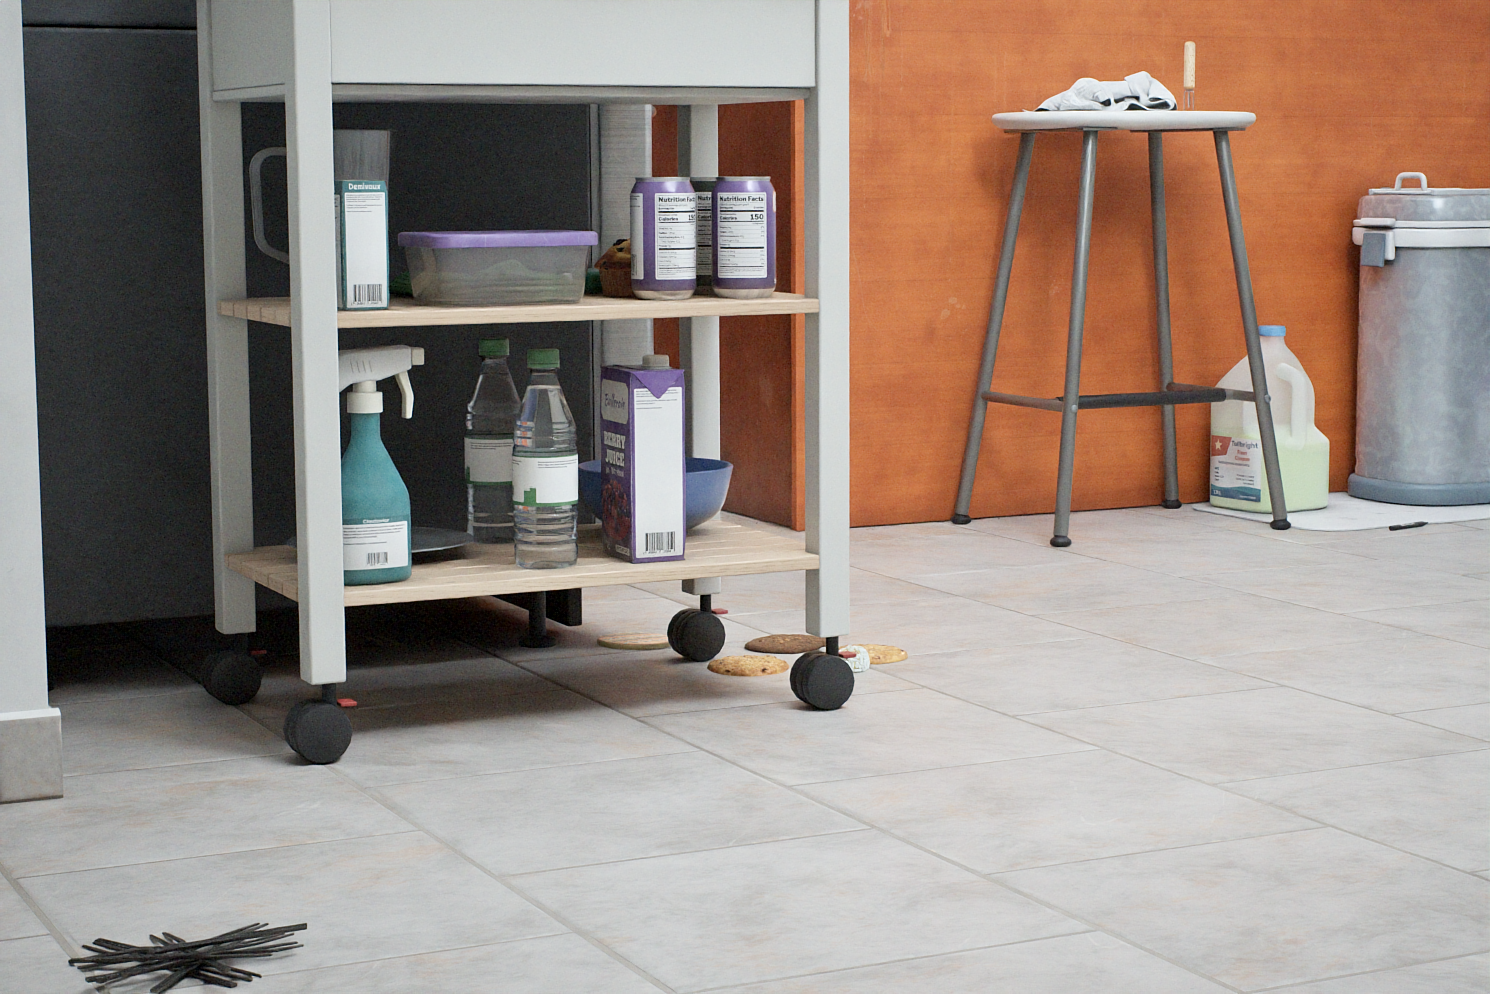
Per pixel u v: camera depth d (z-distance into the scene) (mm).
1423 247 4244
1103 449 4278
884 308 4073
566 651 3062
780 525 4129
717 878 2080
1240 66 4315
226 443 2727
